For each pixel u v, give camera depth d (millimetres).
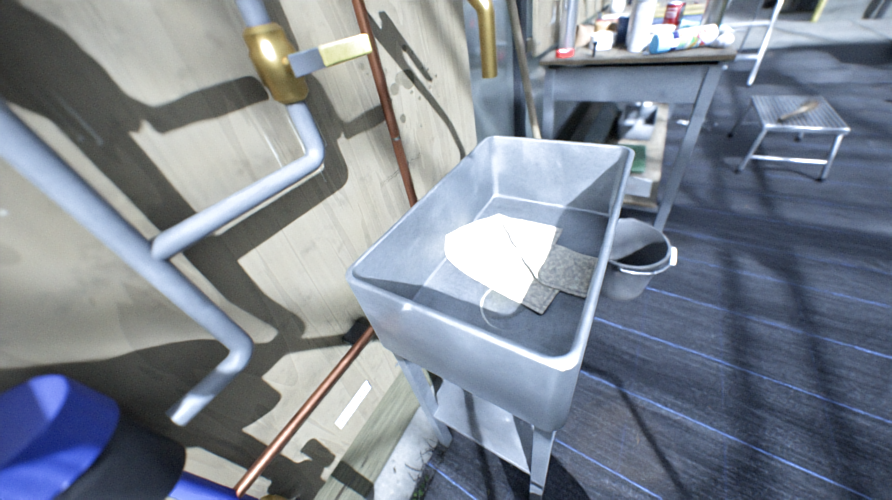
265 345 469
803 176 1791
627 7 2185
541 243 709
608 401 1014
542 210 839
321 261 525
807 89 2732
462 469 924
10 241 250
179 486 356
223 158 367
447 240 726
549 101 1343
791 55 3525
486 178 854
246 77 369
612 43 1247
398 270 588
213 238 376
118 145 290
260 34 324
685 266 1397
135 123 297
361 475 851
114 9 270
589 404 1014
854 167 1793
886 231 1403
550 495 852
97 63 269
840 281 1239
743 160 1857
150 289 334
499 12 4169
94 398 262
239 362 367
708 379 1025
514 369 367
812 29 4284
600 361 1119
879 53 3198
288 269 474
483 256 709
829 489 790
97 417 257
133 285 322
